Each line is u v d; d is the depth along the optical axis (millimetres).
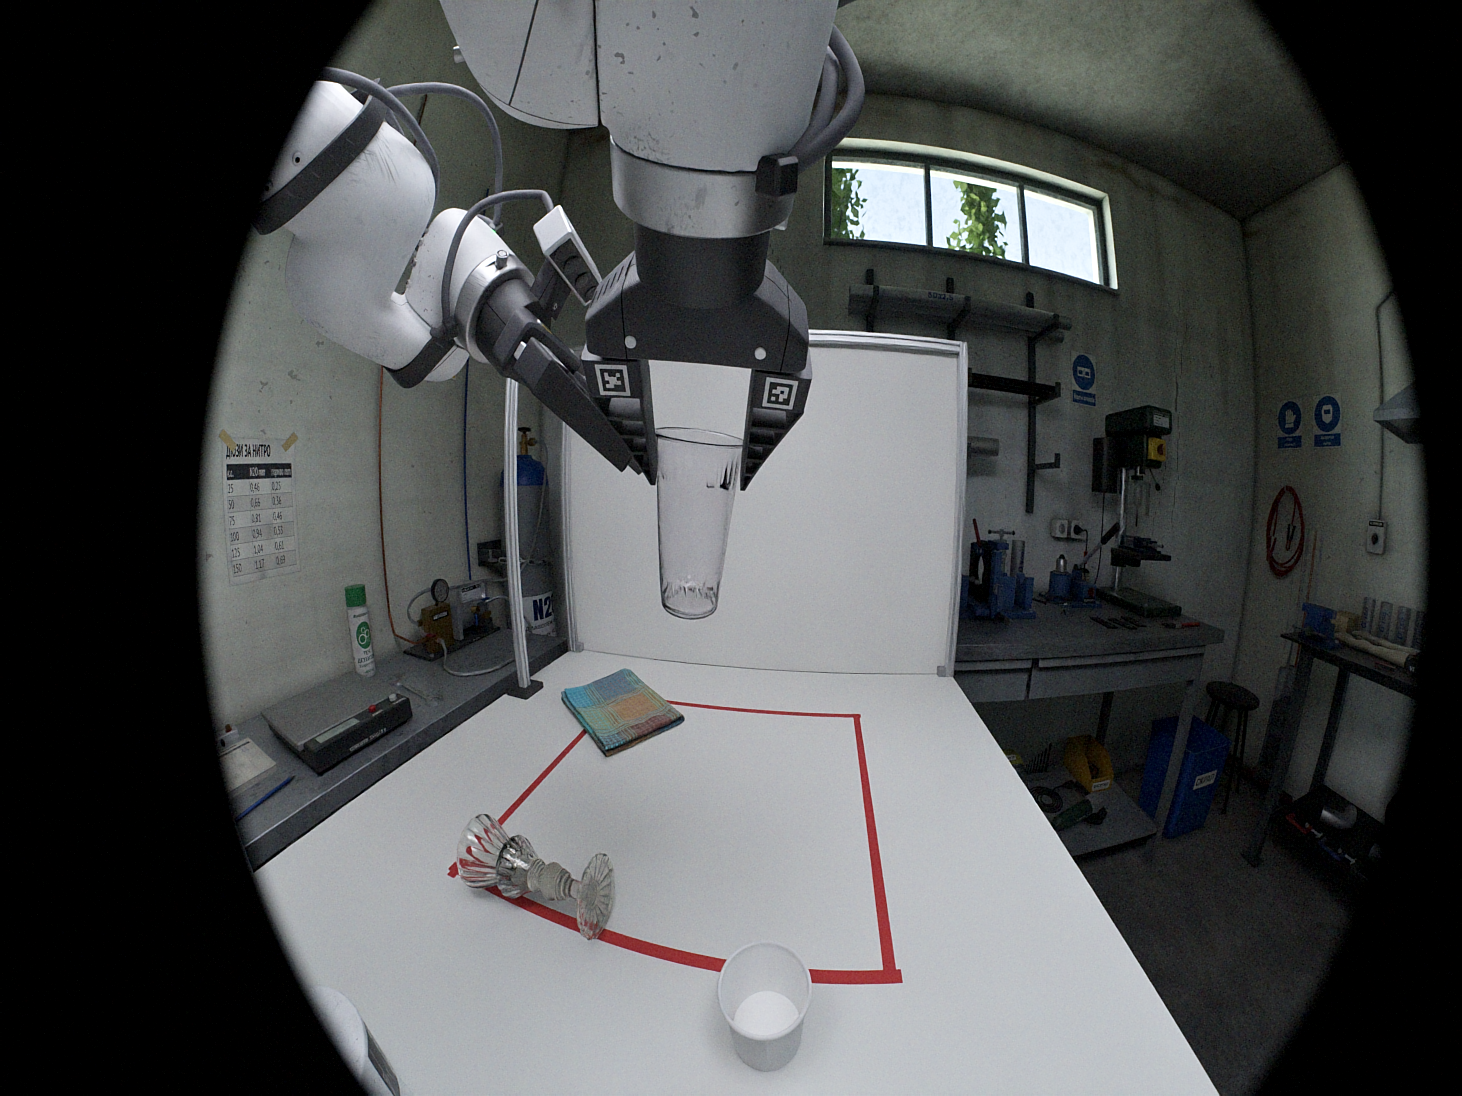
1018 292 1563
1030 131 1462
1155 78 952
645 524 890
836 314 1608
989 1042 212
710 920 326
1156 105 1068
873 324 1608
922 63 1280
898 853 418
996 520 1673
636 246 136
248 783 262
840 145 1563
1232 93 797
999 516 1671
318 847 218
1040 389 1410
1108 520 1651
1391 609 652
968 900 346
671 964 276
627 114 87
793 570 891
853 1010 250
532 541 1404
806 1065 209
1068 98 1243
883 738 657
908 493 867
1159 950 840
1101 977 234
